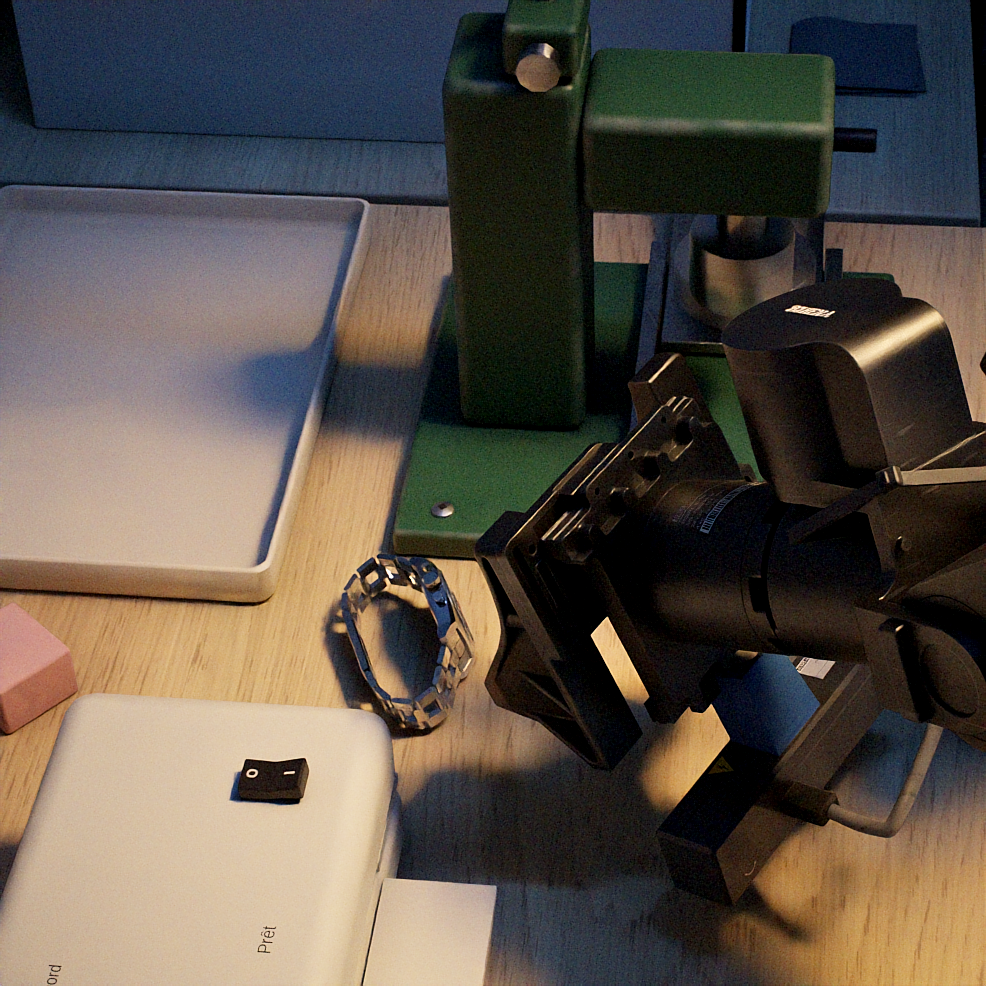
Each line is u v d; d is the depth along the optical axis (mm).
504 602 828
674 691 832
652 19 1284
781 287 1016
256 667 980
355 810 820
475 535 1015
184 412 1100
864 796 917
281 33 1318
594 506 809
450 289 1144
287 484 1034
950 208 1288
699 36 1288
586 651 835
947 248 1177
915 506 724
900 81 1375
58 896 795
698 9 1277
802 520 774
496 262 1005
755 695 849
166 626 1000
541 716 889
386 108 1342
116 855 807
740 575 785
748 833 845
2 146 1368
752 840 848
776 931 871
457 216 992
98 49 1339
